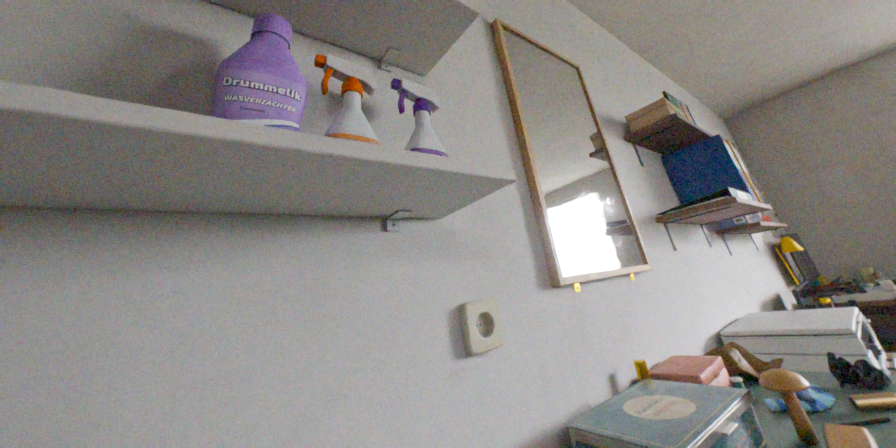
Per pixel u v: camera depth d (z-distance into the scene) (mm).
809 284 1858
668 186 1477
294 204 408
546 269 729
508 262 666
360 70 529
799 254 2255
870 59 2713
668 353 902
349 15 557
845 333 888
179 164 275
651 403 557
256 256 404
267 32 444
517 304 635
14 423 259
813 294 1808
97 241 326
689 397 556
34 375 273
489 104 855
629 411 540
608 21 1857
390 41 625
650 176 1385
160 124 230
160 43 434
